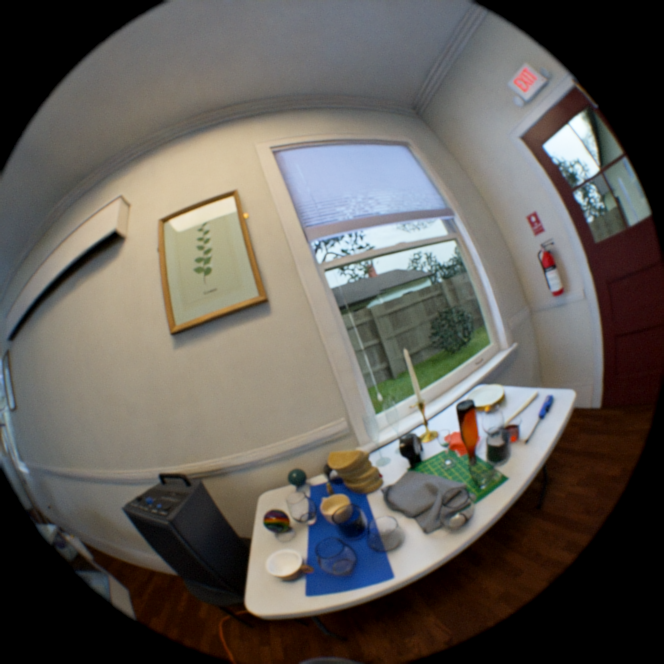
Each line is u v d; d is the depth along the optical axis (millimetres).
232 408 811
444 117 1150
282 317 901
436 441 683
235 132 1032
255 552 362
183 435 751
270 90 965
